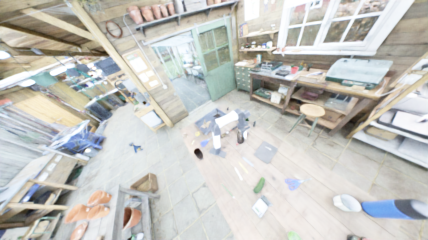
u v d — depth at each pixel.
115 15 1.374
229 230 1.143
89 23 1.241
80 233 0.805
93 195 0.932
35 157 2.183
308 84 1.439
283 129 1.911
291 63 1.914
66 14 1.618
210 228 1.198
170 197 1.573
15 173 1.819
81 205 0.887
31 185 1.617
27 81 2.204
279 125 1.999
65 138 2.416
